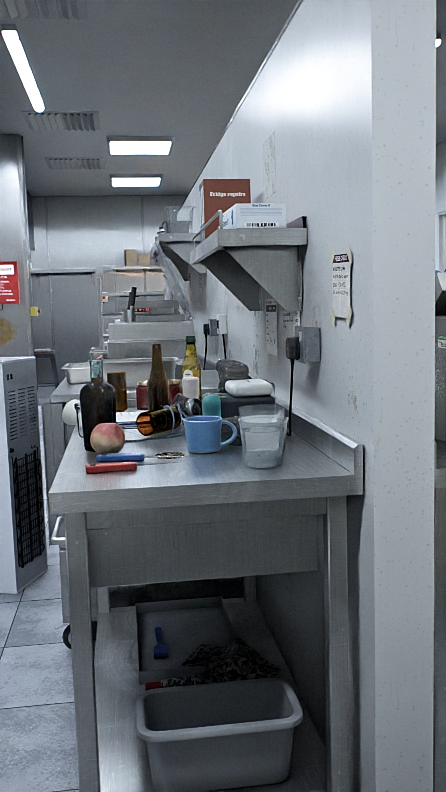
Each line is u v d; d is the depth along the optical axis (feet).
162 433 6.698
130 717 6.339
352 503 5.177
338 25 5.010
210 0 12.328
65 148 23.134
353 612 5.268
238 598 8.863
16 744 7.150
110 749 5.884
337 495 4.854
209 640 7.746
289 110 6.501
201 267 13.158
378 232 4.530
